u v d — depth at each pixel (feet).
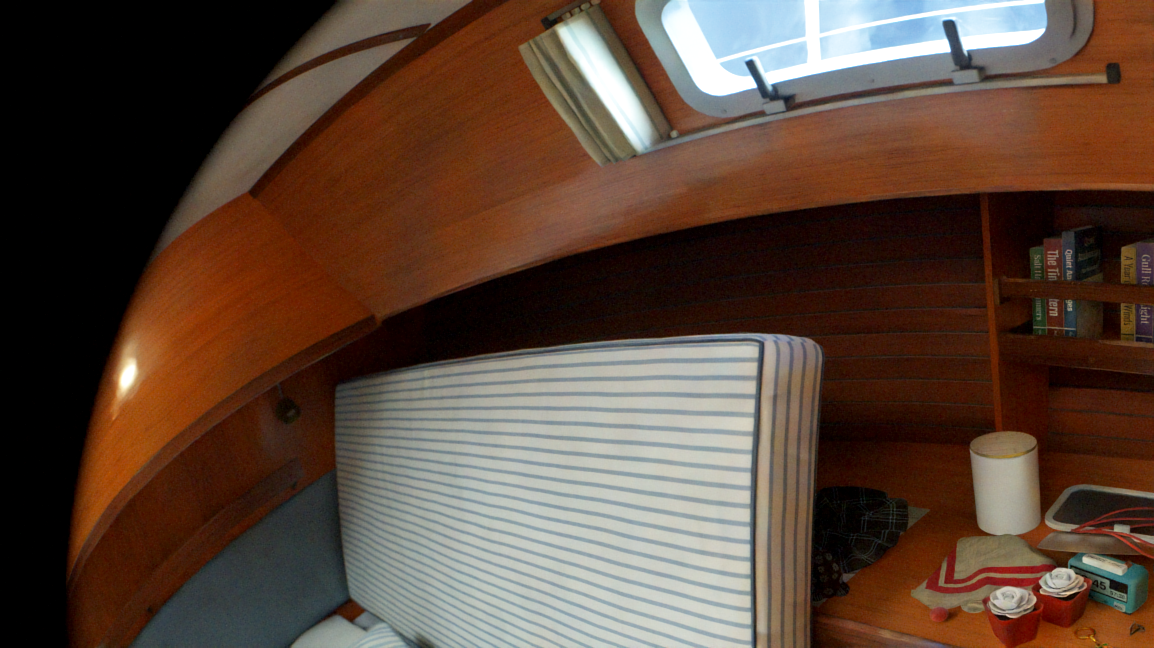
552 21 1.442
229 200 1.272
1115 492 4.058
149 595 2.357
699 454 2.442
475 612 3.482
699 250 4.320
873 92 1.967
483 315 4.820
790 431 2.496
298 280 2.211
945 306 4.264
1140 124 1.990
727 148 2.236
